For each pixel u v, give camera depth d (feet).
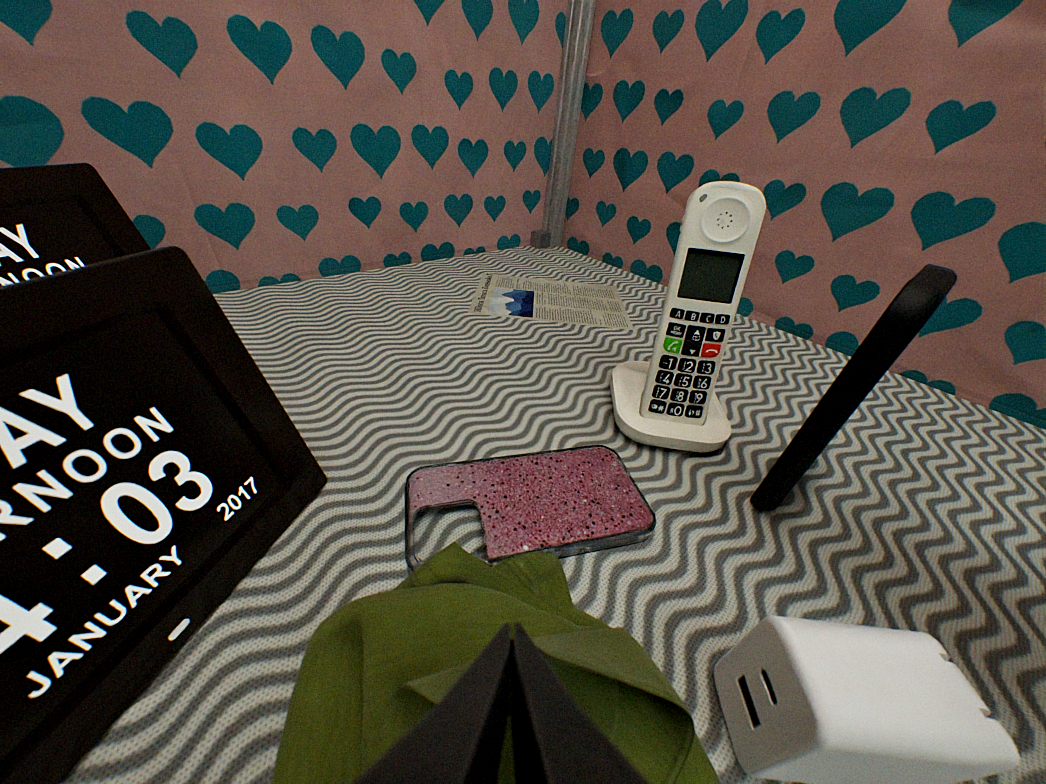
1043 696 0.609
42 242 0.832
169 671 0.529
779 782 0.496
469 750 0.198
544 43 1.819
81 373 0.450
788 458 0.746
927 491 0.954
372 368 1.156
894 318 0.563
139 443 0.502
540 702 0.238
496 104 1.811
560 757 0.196
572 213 2.301
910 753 0.381
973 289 1.240
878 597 0.714
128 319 0.487
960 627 0.684
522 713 0.254
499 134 1.896
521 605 0.568
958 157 1.173
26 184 0.807
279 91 1.296
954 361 1.327
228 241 1.404
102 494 0.469
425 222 1.868
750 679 0.491
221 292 1.467
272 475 0.684
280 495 0.693
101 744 0.468
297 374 1.097
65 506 0.440
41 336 0.415
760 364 1.410
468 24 1.569
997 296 1.209
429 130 1.671
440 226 1.932
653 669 0.479
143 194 1.209
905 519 0.874
